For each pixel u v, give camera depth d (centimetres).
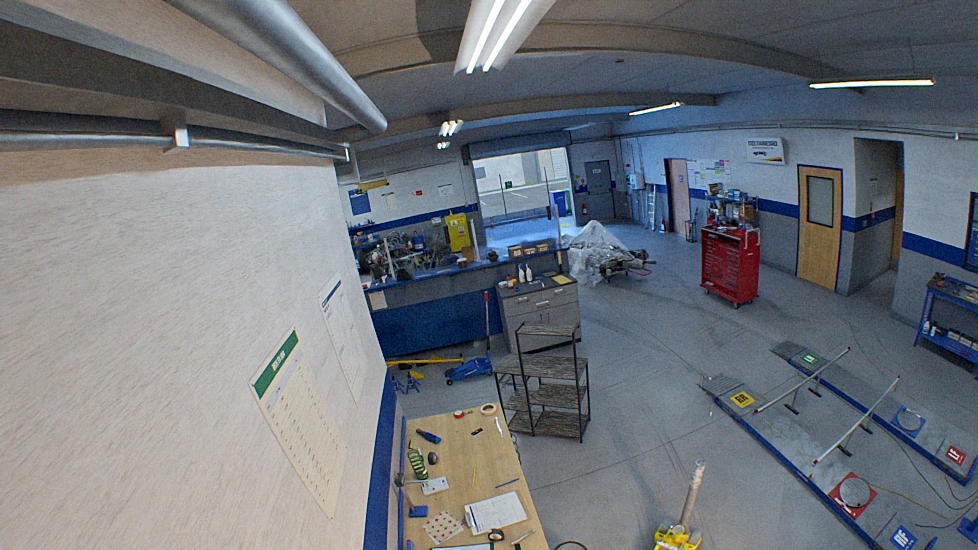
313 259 144.9
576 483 269.0
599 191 1206.0
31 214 18.2
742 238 442.3
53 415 18.0
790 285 507.0
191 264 61.2
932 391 173.0
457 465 200.5
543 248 507.8
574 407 305.1
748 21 192.3
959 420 122.6
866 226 386.5
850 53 198.2
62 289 24.1
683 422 305.1
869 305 367.3
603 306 591.3
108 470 24.6
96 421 25.8
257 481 64.3
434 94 422.9
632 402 353.7
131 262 41.5
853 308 378.4
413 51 214.9
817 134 407.5
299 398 101.7
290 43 53.3
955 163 166.8
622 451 292.1
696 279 620.1
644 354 433.8
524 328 305.0
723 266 498.8
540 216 1468.3
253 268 91.2
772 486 199.2
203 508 42.5
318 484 93.8
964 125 138.4
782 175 517.0
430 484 185.2
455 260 517.4
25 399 14.2
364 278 1028.7
